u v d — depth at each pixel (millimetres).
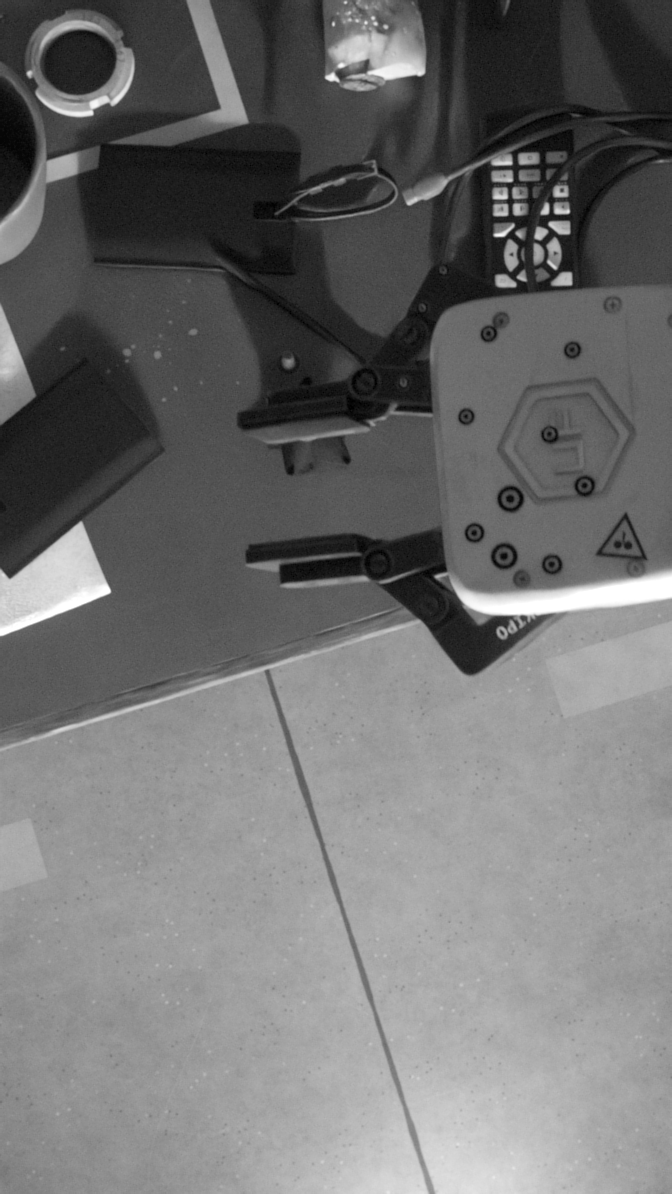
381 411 591
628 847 1710
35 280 989
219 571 977
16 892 1705
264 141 995
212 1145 1688
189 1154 1687
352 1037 1696
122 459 974
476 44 1000
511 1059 1694
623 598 543
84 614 975
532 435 545
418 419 984
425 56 984
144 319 988
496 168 971
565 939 1703
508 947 1702
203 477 981
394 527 979
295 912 1704
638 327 537
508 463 547
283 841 1710
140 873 1707
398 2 970
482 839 1710
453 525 551
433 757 1716
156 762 1715
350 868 1708
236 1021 1697
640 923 1705
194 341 987
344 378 985
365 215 992
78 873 1707
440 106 997
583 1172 1687
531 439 545
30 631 974
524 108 972
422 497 980
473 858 1709
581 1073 1694
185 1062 1693
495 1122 1690
